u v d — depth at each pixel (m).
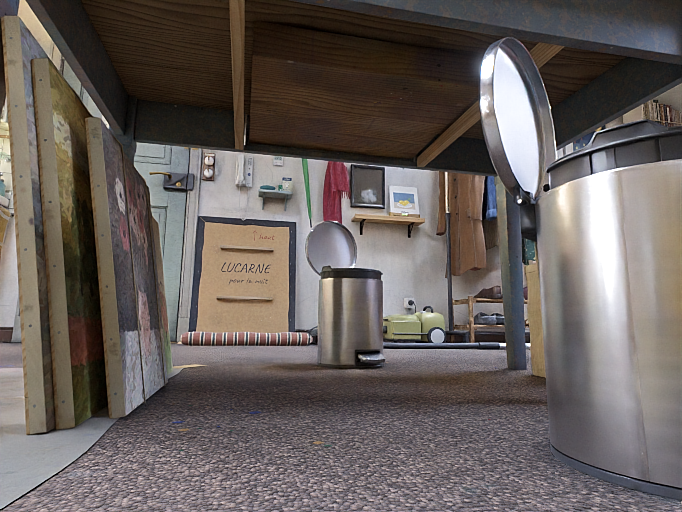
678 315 0.340
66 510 0.291
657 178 0.360
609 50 0.765
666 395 0.337
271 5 0.825
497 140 0.475
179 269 2.750
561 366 0.412
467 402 0.718
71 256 0.556
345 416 0.593
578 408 0.389
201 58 0.993
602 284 0.377
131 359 0.621
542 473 0.376
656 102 3.552
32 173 0.523
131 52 0.976
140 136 1.164
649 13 0.780
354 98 0.981
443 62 0.920
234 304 2.691
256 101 1.001
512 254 1.335
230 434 0.490
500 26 0.707
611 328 0.368
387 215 3.113
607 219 0.380
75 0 0.798
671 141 0.364
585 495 0.330
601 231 0.382
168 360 1.036
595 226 0.387
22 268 0.501
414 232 3.138
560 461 0.411
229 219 2.859
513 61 0.576
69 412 0.506
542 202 0.453
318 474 0.363
